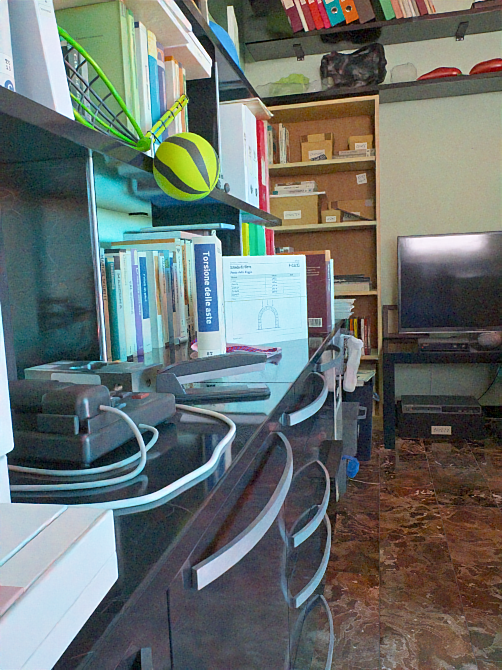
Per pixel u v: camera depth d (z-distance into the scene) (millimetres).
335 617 1358
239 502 568
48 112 683
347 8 2725
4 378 340
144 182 1085
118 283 1050
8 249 875
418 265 2756
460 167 2911
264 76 3073
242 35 2673
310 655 1095
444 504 1969
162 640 367
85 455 471
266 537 697
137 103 1061
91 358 867
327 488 1071
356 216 2913
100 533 263
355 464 1999
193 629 427
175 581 391
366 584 1493
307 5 2746
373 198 3008
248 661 598
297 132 3052
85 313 859
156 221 1790
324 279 1395
